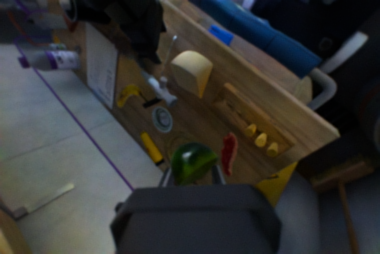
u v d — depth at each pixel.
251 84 0.354
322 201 1.051
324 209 0.991
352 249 0.628
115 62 0.606
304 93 0.548
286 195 0.976
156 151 0.639
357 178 0.973
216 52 0.373
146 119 0.633
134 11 0.253
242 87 0.368
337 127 1.059
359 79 0.842
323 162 1.081
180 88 0.475
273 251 0.107
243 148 0.425
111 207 0.543
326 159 1.064
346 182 0.948
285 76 0.846
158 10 0.322
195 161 0.156
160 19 0.334
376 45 0.768
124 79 0.620
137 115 0.659
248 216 0.094
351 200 0.894
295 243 0.775
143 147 0.726
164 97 0.485
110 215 0.528
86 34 0.650
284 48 0.340
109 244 0.480
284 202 0.928
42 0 1.163
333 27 0.702
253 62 0.910
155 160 0.631
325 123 0.312
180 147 0.175
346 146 0.977
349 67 0.847
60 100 0.708
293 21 0.769
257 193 0.114
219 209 0.100
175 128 0.553
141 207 0.106
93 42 0.642
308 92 0.594
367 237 0.701
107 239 0.485
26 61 0.635
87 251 0.450
